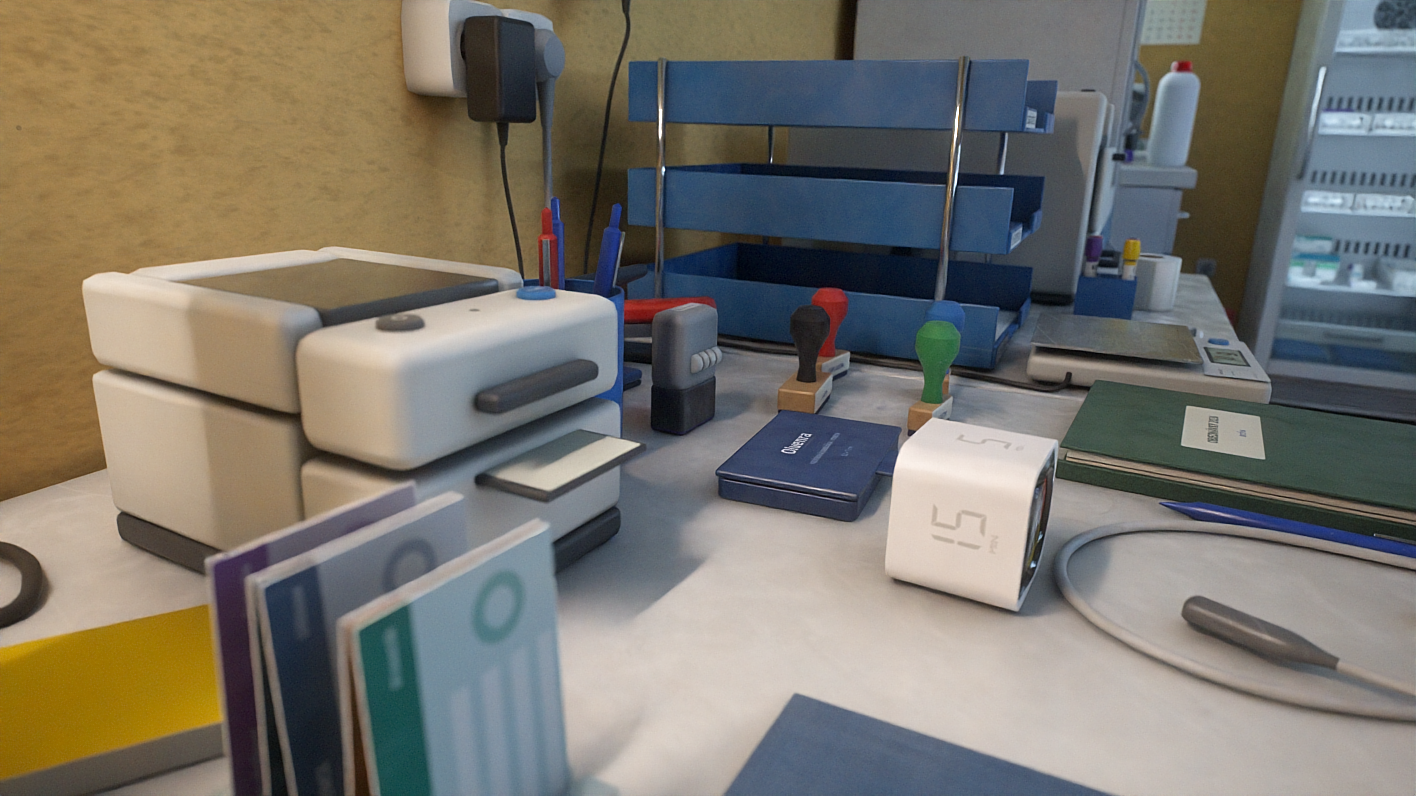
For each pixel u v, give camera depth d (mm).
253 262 394
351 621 165
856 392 646
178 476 349
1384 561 400
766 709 290
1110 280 911
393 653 171
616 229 467
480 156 723
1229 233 3692
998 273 925
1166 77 2059
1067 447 490
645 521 425
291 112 557
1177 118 2052
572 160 841
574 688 298
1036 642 333
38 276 440
